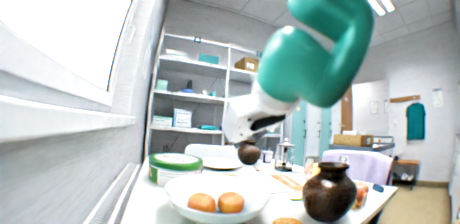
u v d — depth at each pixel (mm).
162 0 1459
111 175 588
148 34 1178
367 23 142
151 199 361
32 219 96
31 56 192
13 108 83
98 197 415
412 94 1767
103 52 677
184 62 1792
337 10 153
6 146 82
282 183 564
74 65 431
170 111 2072
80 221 258
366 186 380
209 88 2271
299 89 201
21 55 158
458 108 785
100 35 596
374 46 2572
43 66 244
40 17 200
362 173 712
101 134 484
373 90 3498
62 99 378
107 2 561
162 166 462
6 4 78
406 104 1885
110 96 830
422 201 875
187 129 1721
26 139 128
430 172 1165
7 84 137
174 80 2123
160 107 2034
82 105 530
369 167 675
